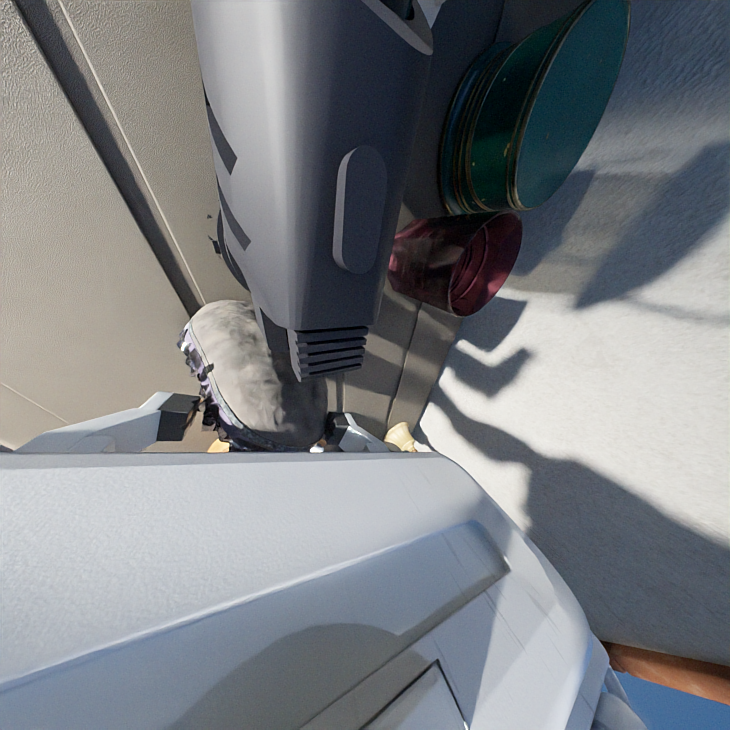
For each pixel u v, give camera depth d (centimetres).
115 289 12.0
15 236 9.4
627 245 20.6
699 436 20.4
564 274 25.2
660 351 20.9
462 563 5.8
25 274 10.2
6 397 12.7
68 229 10.0
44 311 11.2
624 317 22.2
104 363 13.9
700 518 22.0
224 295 15.0
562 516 34.2
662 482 23.5
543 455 33.8
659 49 16.5
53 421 14.7
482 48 14.0
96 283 11.5
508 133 13.0
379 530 5.5
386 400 38.8
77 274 11.0
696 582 23.6
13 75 7.5
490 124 13.5
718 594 22.5
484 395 39.8
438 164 16.9
